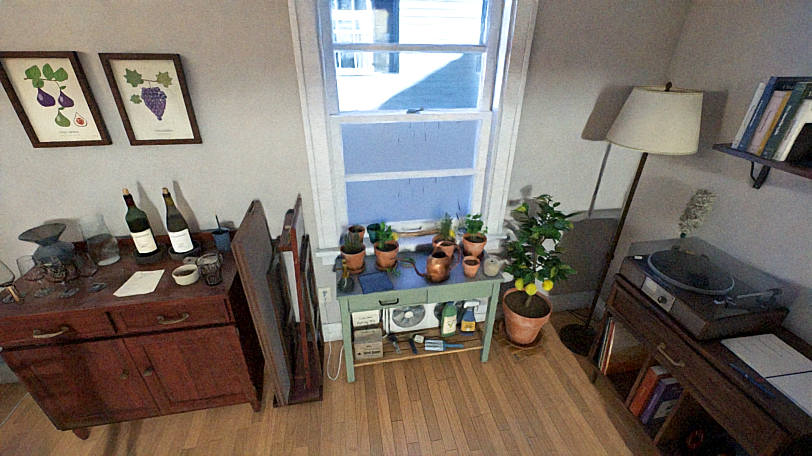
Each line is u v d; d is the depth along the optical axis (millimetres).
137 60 1355
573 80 1729
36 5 1236
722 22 1530
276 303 1600
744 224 1506
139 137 1476
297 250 1466
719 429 1560
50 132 1408
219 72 1434
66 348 1362
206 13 1336
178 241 1534
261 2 1351
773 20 1352
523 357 2053
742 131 1325
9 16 1236
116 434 1677
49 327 1316
